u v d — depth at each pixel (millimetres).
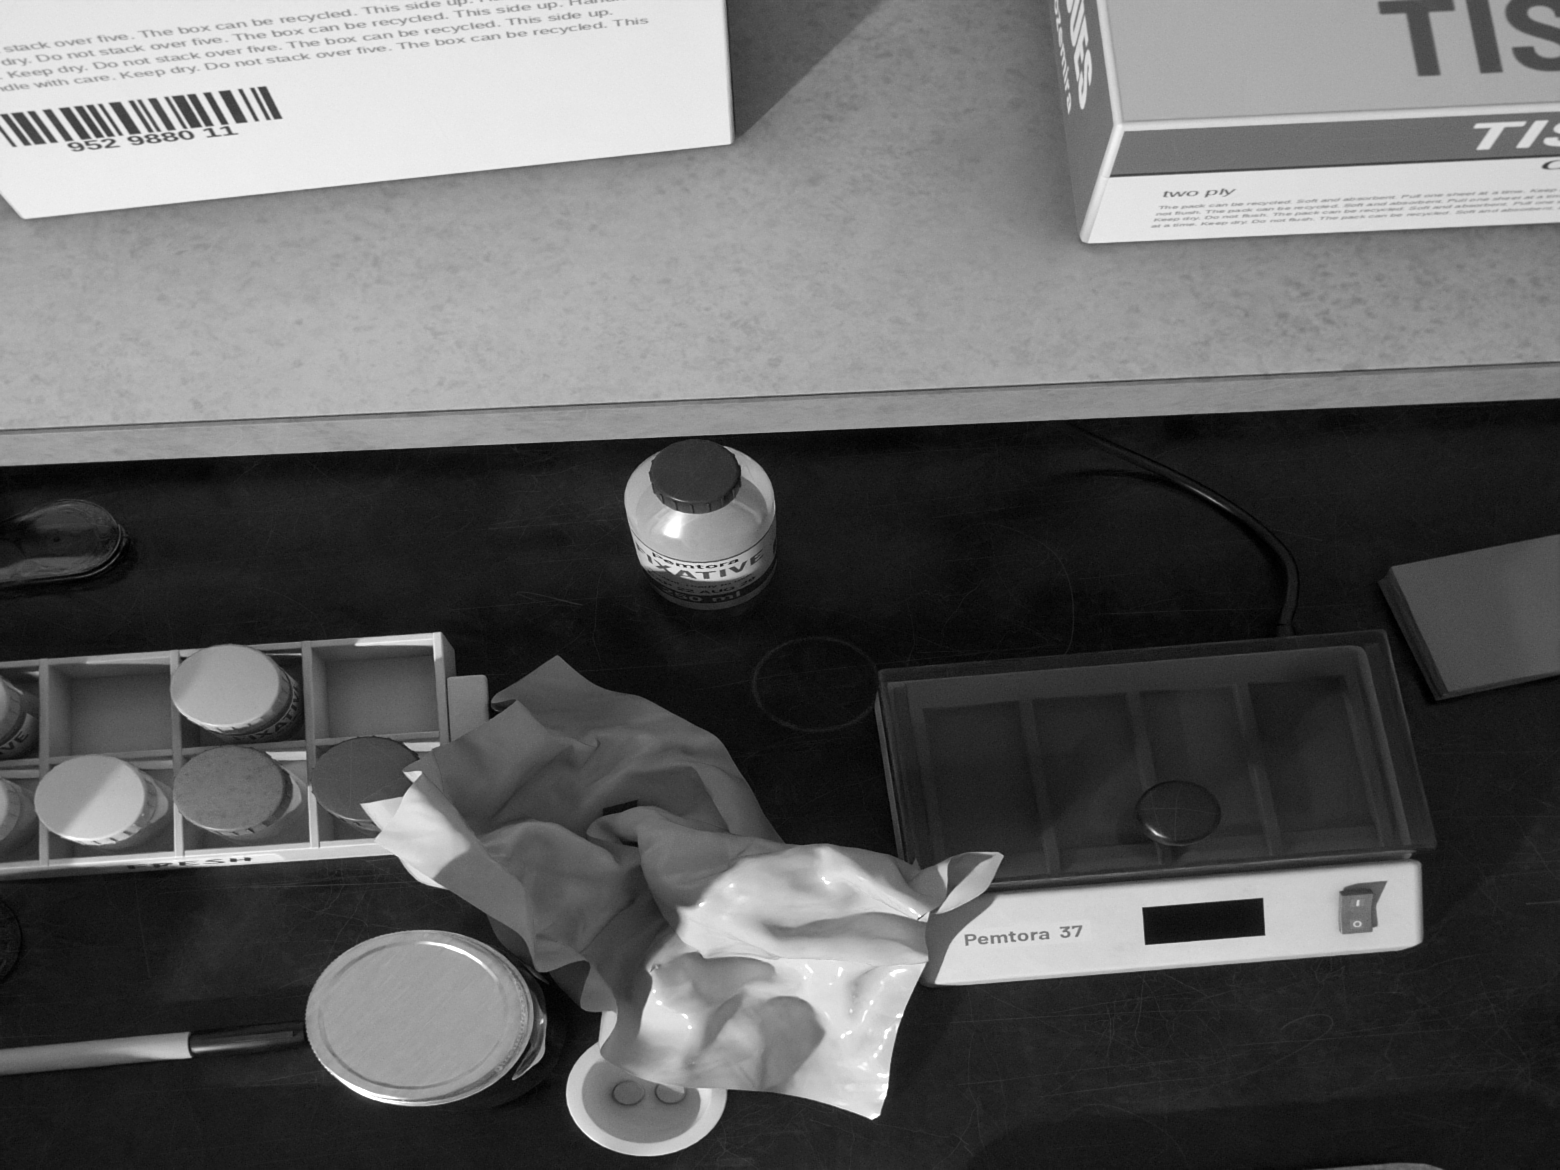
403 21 432
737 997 842
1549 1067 853
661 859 818
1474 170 459
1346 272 487
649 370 484
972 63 507
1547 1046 855
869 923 815
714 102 480
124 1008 878
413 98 464
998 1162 847
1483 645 893
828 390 481
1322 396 491
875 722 907
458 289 492
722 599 905
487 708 880
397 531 942
